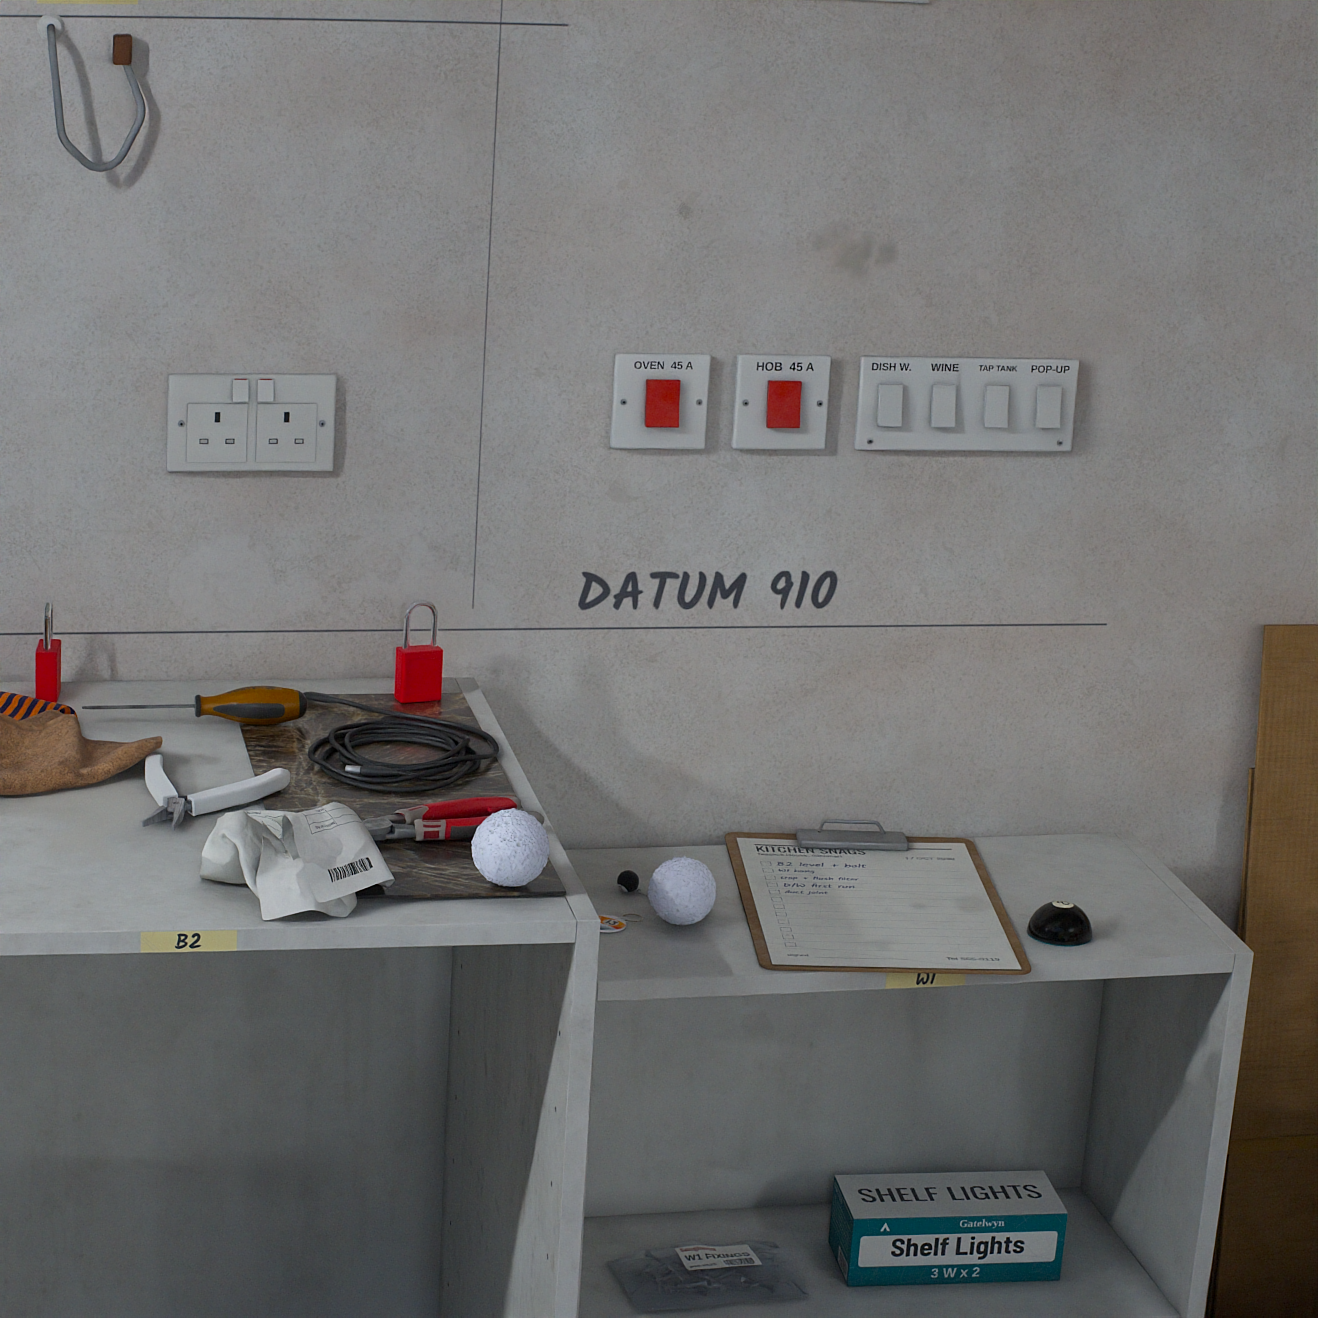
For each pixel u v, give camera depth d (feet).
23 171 9.253
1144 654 10.436
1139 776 10.562
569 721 10.098
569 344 9.744
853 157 9.752
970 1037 10.471
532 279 9.661
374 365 9.640
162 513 9.638
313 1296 10.295
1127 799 10.577
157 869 8.370
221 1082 10.002
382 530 9.794
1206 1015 9.731
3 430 9.464
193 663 9.794
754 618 10.124
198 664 9.798
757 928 9.491
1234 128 9.973
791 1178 10.478
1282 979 10.625
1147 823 10.619
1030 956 9.426
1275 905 10.572
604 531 9.940
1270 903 10.567
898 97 9.725
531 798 9.010
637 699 10.123
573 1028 8.321
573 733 10.112
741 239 9.757
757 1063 10.326
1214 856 10.707
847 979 9.261
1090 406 10.146
